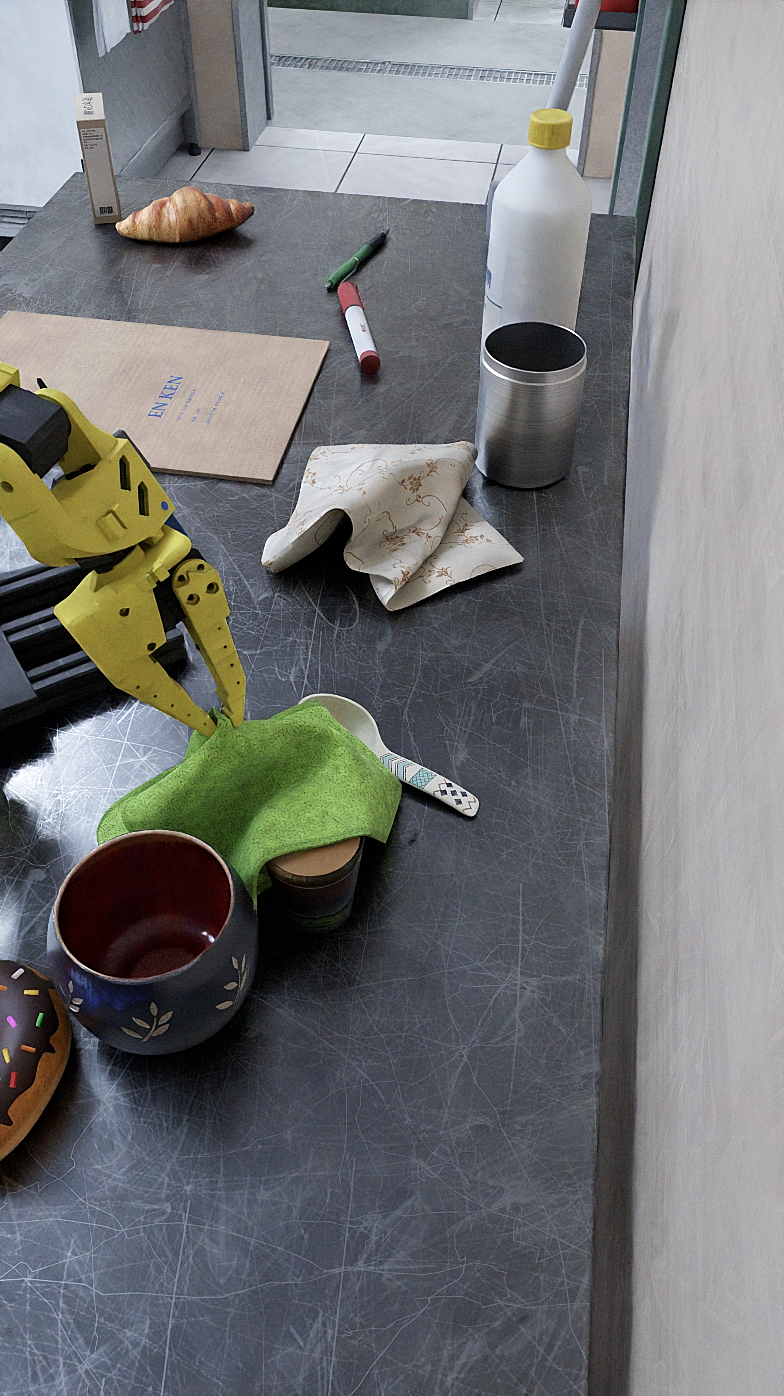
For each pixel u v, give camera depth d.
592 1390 0.552
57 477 0.521
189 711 0.519
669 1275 0.404
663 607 0.678
